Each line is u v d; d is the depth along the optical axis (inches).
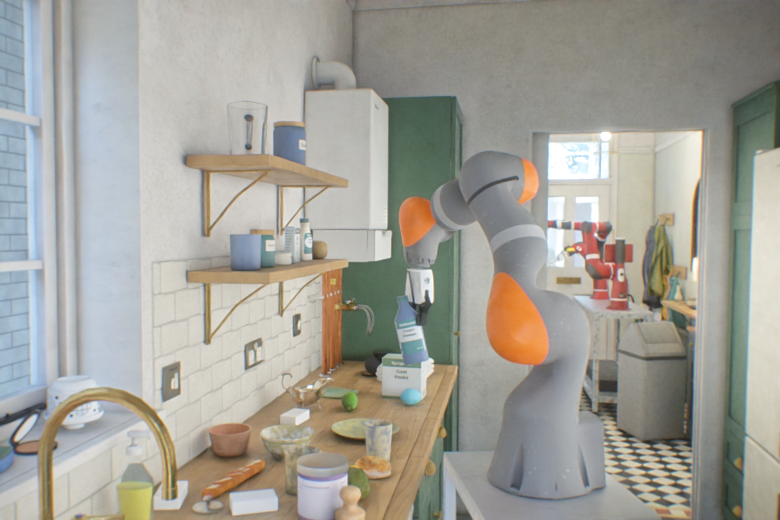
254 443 81.16
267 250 80.29
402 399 98.71
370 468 69.83
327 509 58.88
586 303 258.23
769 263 107.80
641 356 203.28
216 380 81.28
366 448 79.53
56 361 64.59
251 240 73.75
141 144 64.28
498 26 145.23
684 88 138.99
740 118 132.22
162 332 68.28
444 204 76.90
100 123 64.71
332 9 133.19
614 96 141.55
